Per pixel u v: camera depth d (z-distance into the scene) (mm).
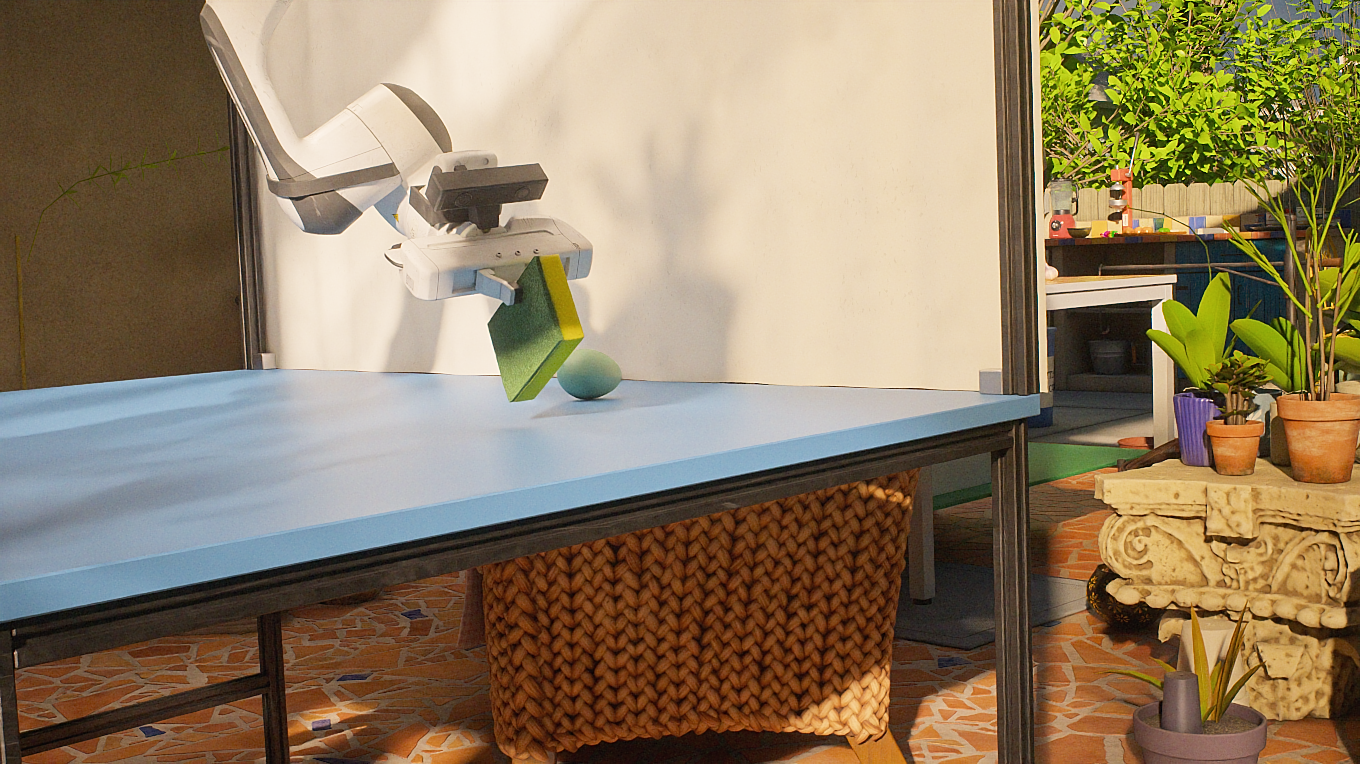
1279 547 2874
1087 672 3310
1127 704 3075
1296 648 2856
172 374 4633
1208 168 11561
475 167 1626
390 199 1689
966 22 1750
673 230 2061
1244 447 2935
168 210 4610
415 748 2981
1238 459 2941
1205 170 11391
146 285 4565
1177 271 8928
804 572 2496
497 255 1577
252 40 1543
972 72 1752
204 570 971
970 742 2879
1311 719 2924
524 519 1179
